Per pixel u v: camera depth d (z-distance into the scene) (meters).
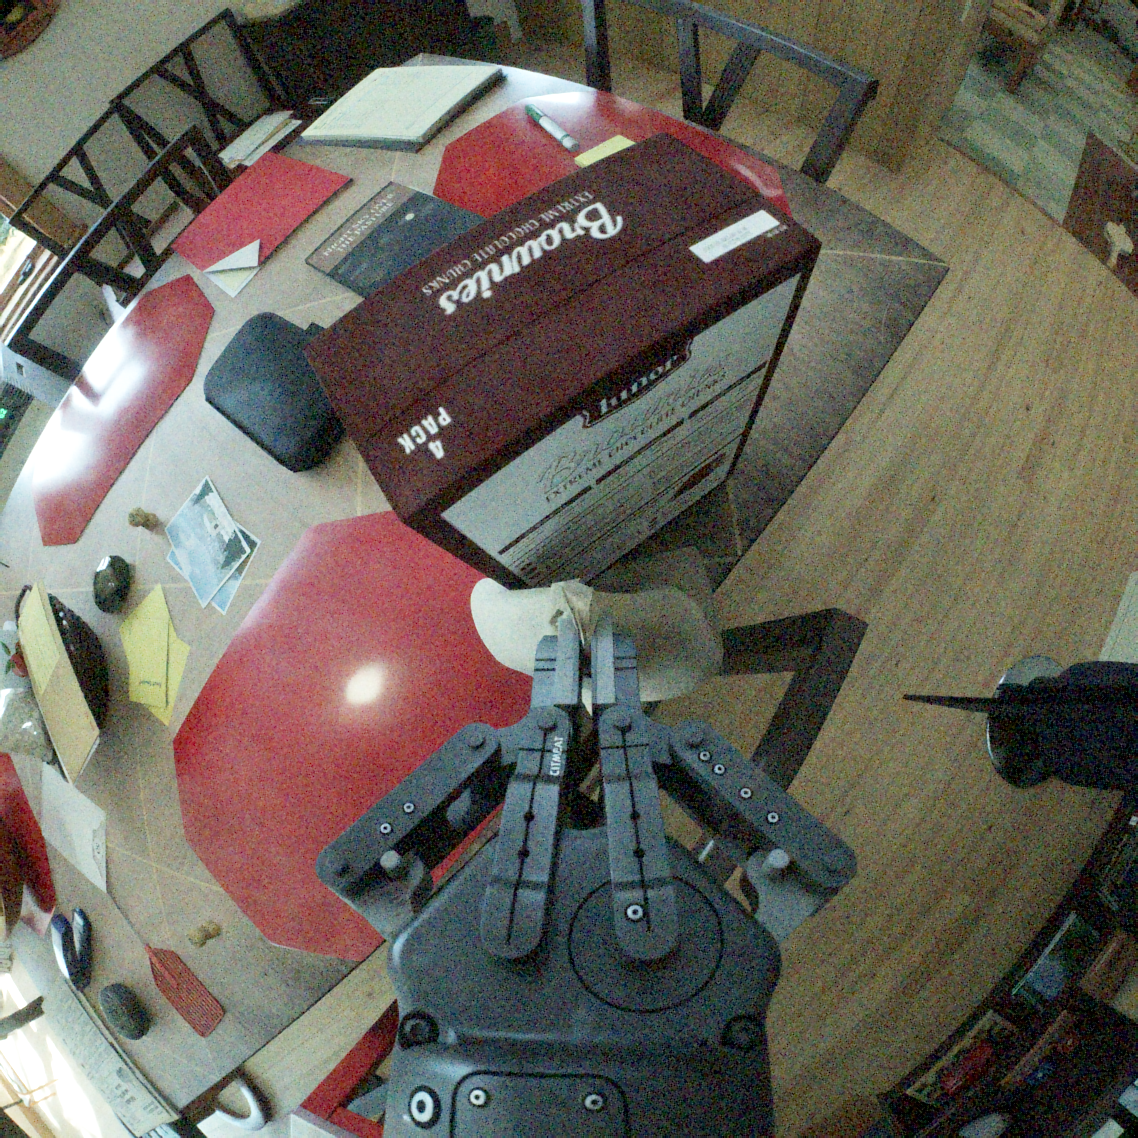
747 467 0.451
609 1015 0.079
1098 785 0.646
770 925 0.096
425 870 0.113
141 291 0.640
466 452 0.175
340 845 0.108
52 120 0.674
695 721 0.135
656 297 0.179
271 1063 1.025
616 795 0.114
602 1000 0.081
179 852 0.444
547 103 0.589
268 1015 0.395
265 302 0.572
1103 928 0.756
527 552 0.281
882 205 1.335
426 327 0.188
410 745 0.437
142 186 0.552
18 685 0.426
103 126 0.852
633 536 0.404
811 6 0.951
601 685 0.148
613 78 1.603
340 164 0.620
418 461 0.177
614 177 0.194
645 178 0.193
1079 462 1.099
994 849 0.950
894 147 1.263
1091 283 1.192
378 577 0.471
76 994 0.407
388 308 0.193
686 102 0.606
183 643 0.489
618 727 0.134
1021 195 1.293
